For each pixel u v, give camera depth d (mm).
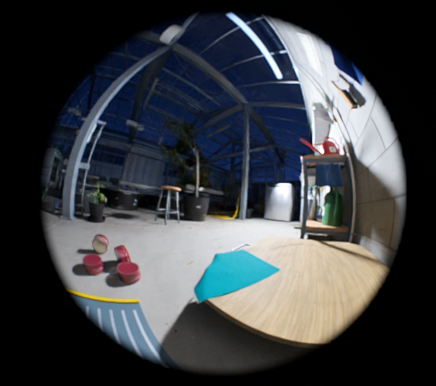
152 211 2049
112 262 259
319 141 1024
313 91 670
